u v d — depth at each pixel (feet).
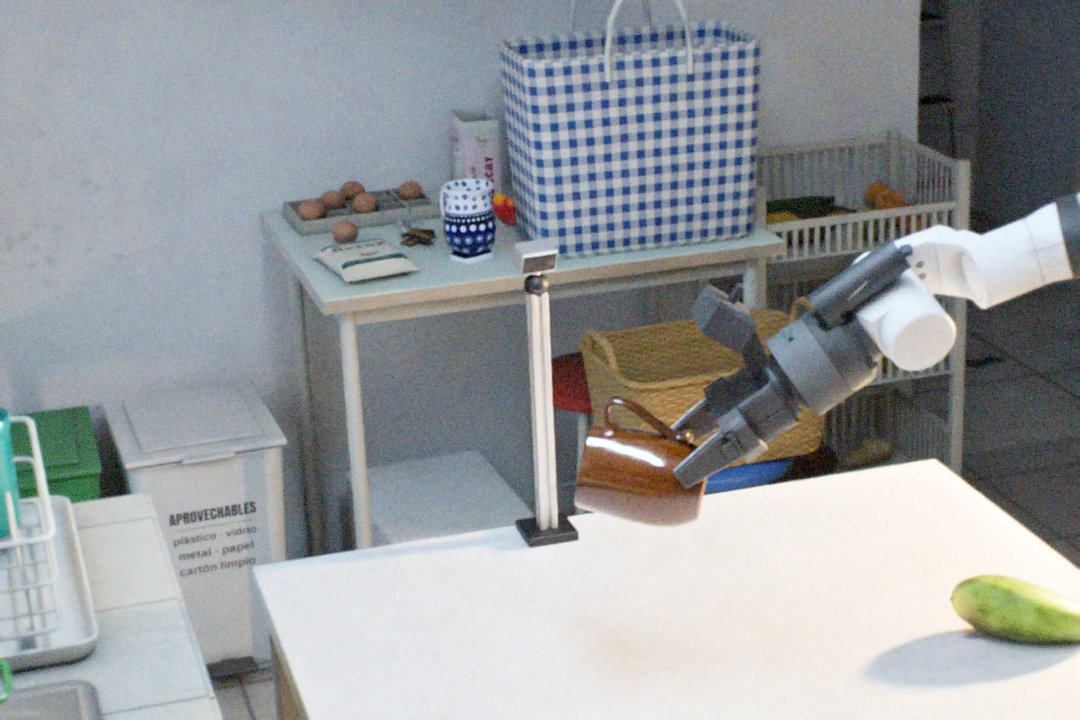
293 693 6.785
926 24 18.342
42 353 12.286
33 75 11.765
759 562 7.395
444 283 10.846
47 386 12.358
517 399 13.316
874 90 13.389
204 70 12.048
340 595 7.279
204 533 11.603
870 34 13.256
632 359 11.313
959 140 18.551
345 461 13.091
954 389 13.011
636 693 6.512
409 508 12.047
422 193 12.265
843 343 6.221
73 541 6.509
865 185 13.483
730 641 6.823
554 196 10.974
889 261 6.169
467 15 12.418
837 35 13.189
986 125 19.378
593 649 6.809
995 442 14.906
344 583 7.372
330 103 12.335
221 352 12.618
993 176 19.382
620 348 11.276
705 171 11.154
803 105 13.271
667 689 6.529
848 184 13.547
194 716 5.508
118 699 5.616
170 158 12.150
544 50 11.424
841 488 8.003
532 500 13.578
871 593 7.119
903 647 6.732
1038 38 18.248
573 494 13.656
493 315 13.082
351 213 12.014
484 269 11.059
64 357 12.334
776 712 6.361
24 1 11.623
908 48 13.368
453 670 6.710
